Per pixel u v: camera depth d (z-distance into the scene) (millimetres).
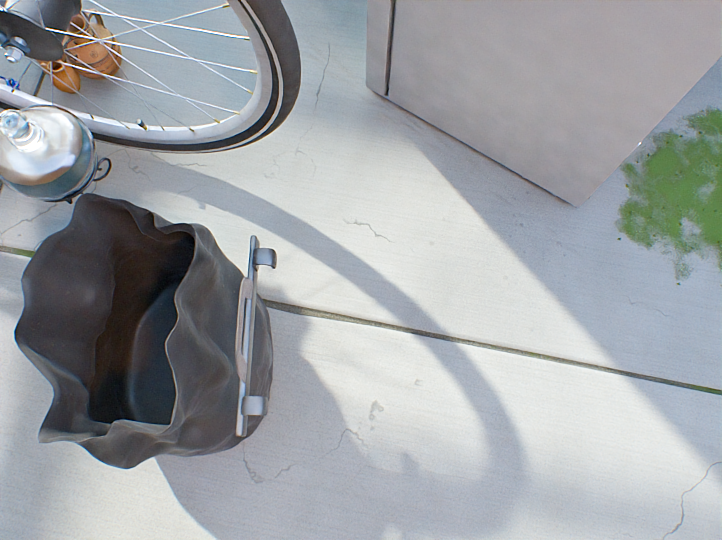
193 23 1218
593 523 962
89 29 1074
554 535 957
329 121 1158
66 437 681
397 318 1053
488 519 964
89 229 765
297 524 961
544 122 935
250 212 1106
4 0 725
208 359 729
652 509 968
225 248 1087
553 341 1042
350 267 1078
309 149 1141
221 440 850
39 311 734
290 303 1062
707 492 975
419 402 1014
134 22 1218
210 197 1114
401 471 983
